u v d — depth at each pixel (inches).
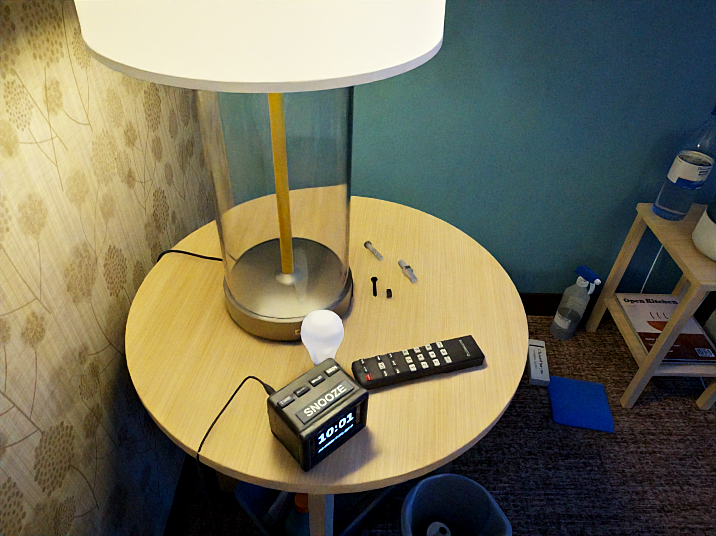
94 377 31.76
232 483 50.04
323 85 17.61
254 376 26.33
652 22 48.31
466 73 51.42
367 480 24.54
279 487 24.71
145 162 38.78
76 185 29.06
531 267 67.95
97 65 31.08
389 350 30.84
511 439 57.83
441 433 26.63
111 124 33.11
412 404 27.94
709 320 69.04
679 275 68.84
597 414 60.02
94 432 31.95
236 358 29.97
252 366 29.56
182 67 17.00
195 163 51.35
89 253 30.73
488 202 61.34
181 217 47.50
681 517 51.71
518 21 48.26
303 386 24.69
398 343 31.30
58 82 27.00
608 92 52.66
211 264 36.40
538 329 71.17
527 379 64.42
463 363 29.49
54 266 27.09
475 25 48.50
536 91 52.60
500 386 29.08
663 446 57.83
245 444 25.77
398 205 43.13
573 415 59.86
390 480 24.88
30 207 24.91
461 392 28.67
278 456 25.33
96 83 31.02
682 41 49.42
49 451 27.09
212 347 30.54
